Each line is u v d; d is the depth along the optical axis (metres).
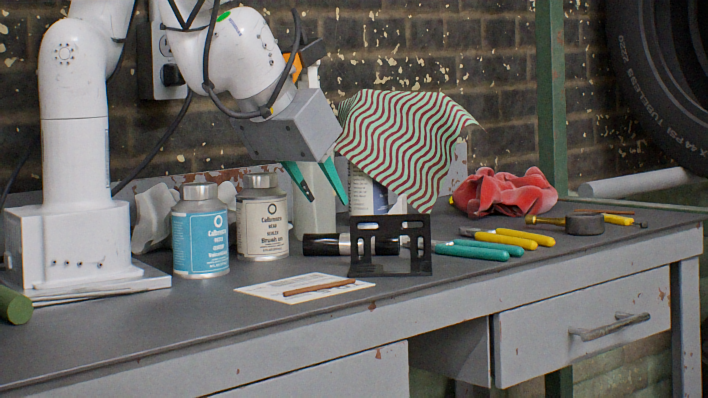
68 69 1.213
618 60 2.240
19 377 0.883
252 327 1.036
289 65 1.246
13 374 0.893
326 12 1.817
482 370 1.327
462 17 2.050
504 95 2.132
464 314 1.260
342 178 1.805
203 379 1.009
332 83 1.822
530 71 2.190
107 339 0.999
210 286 1.228
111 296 1.193
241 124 1.321
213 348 1.016
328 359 1.116
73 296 1.154
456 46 2.037
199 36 1.263
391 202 1.884
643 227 1.521
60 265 1.187
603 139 2.364
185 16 1.263
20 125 1.438
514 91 2.153
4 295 1.089
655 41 2.187
